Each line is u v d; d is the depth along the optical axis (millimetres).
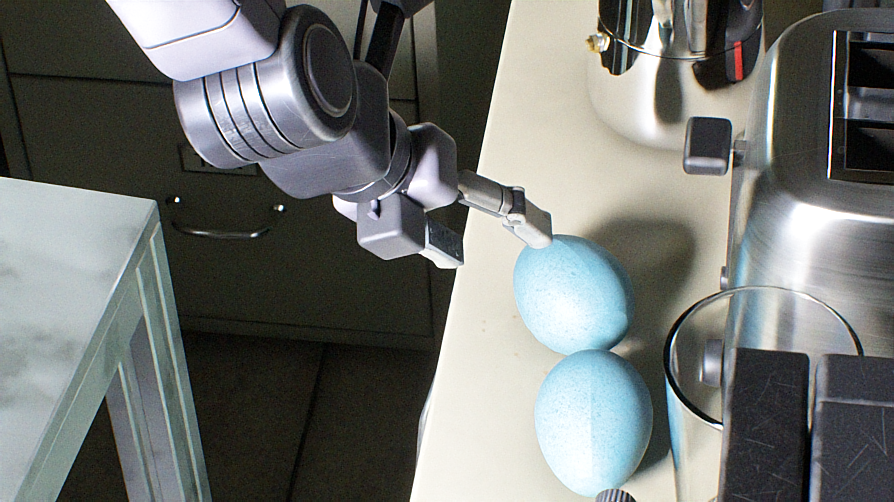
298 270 2376
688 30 1239
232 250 2370
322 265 2365
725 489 765
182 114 928
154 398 1357
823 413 784
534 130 1323
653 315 1216
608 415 1099
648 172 1294
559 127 1324
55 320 1228
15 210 1290
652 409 1125
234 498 2306
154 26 891
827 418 782
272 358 2439
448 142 1027
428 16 2104
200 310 2445
